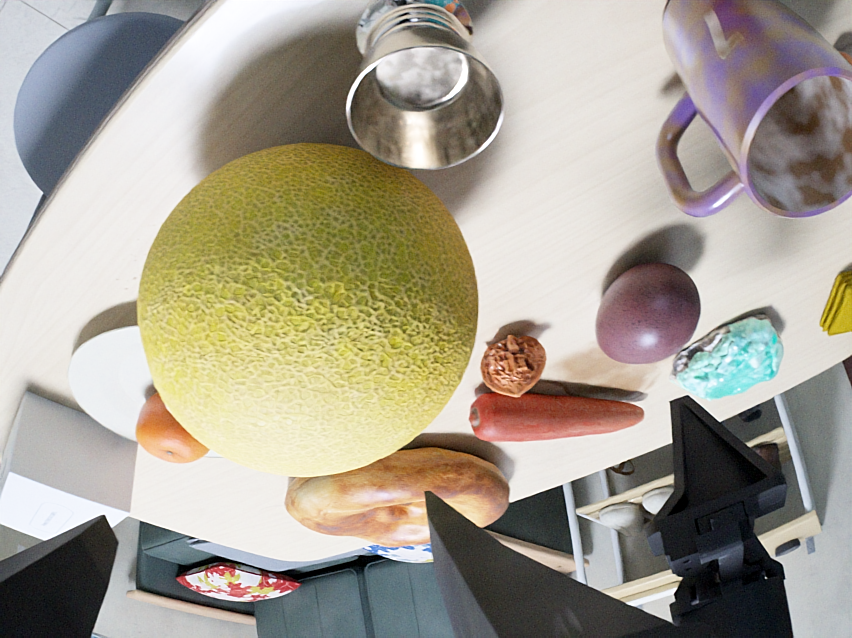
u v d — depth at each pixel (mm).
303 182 217
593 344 445
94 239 324
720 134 201
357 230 212
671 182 245
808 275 391
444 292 231
